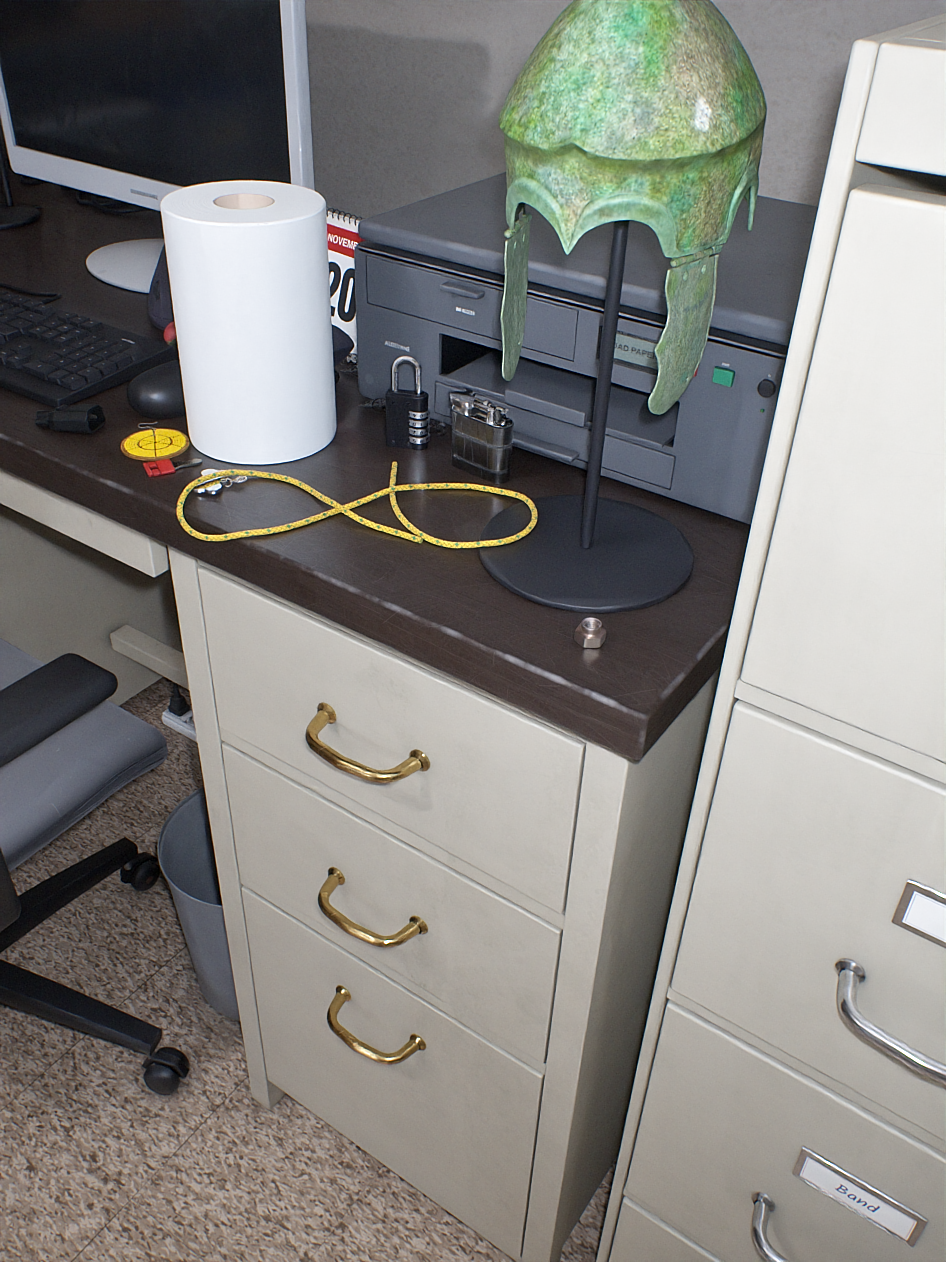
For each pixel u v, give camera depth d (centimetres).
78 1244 130.8
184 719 204.4
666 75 58.2
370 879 102.6
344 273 111.6
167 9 113.6
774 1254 86.1
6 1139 141.0
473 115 133.6
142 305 125.1
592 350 88.4
